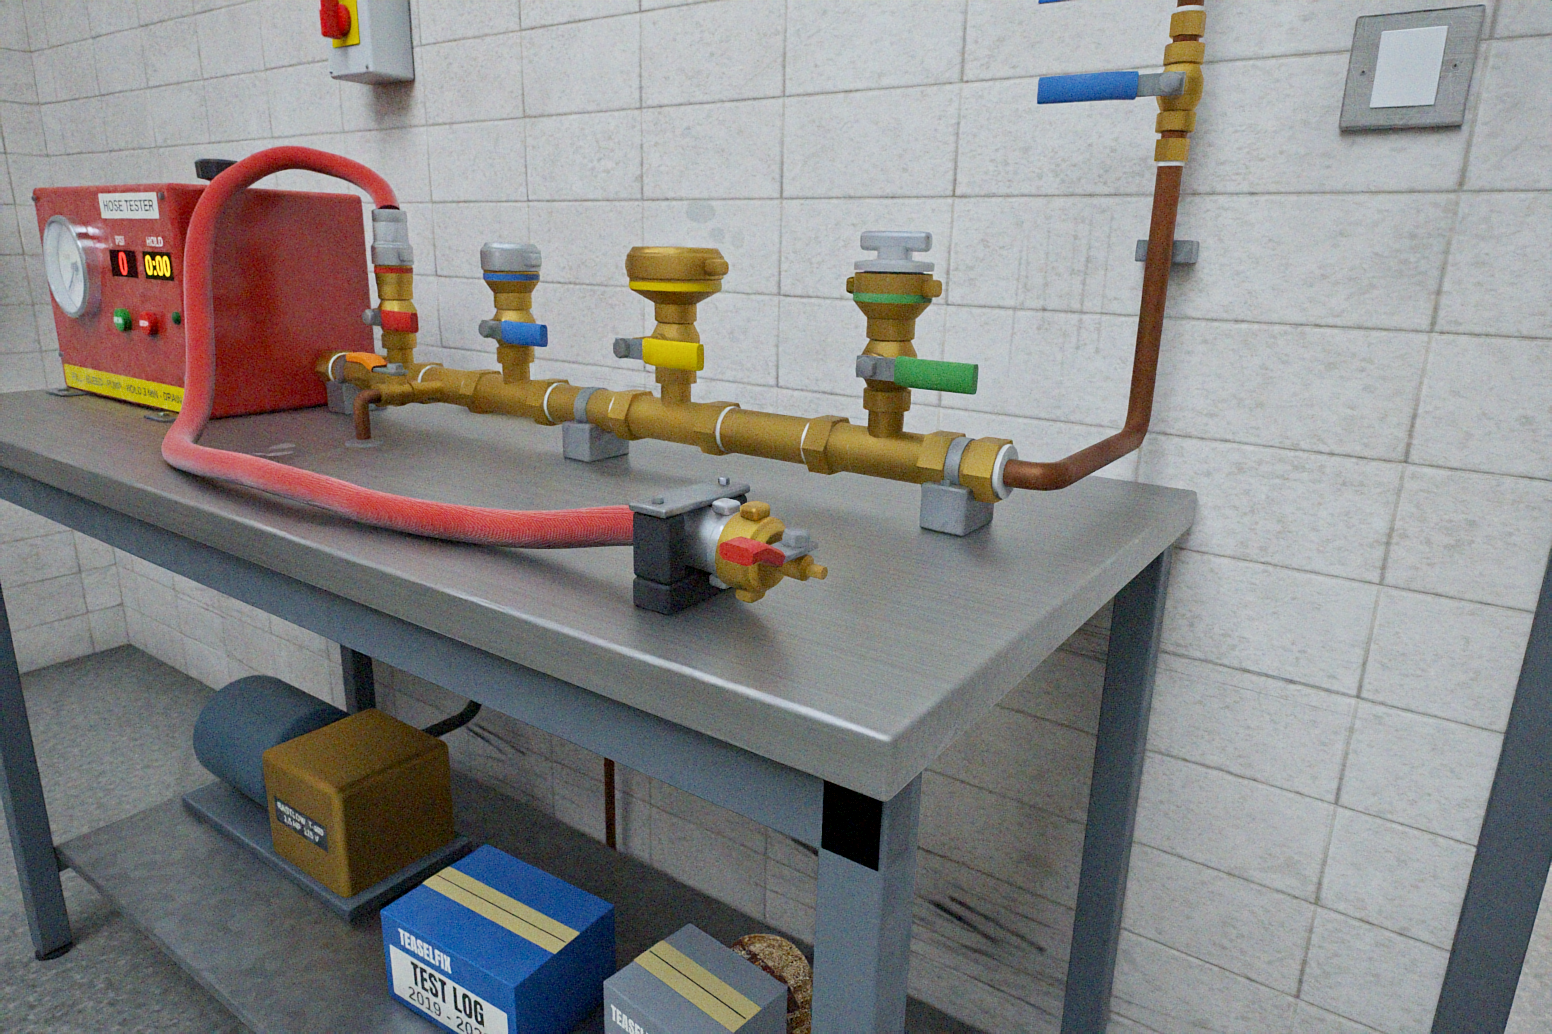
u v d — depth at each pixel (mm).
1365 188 806
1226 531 925
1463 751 849
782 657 524
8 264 2220
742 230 1173
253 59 1691
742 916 1310
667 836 1482
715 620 574
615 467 963
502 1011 1034
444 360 1557
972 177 996
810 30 1067
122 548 952
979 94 975
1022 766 1103
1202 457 923
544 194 1352
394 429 1128
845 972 512
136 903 1306
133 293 1176
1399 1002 922
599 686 549
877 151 1051
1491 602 815
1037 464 736
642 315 1295
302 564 715
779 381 1189
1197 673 968
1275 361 871
